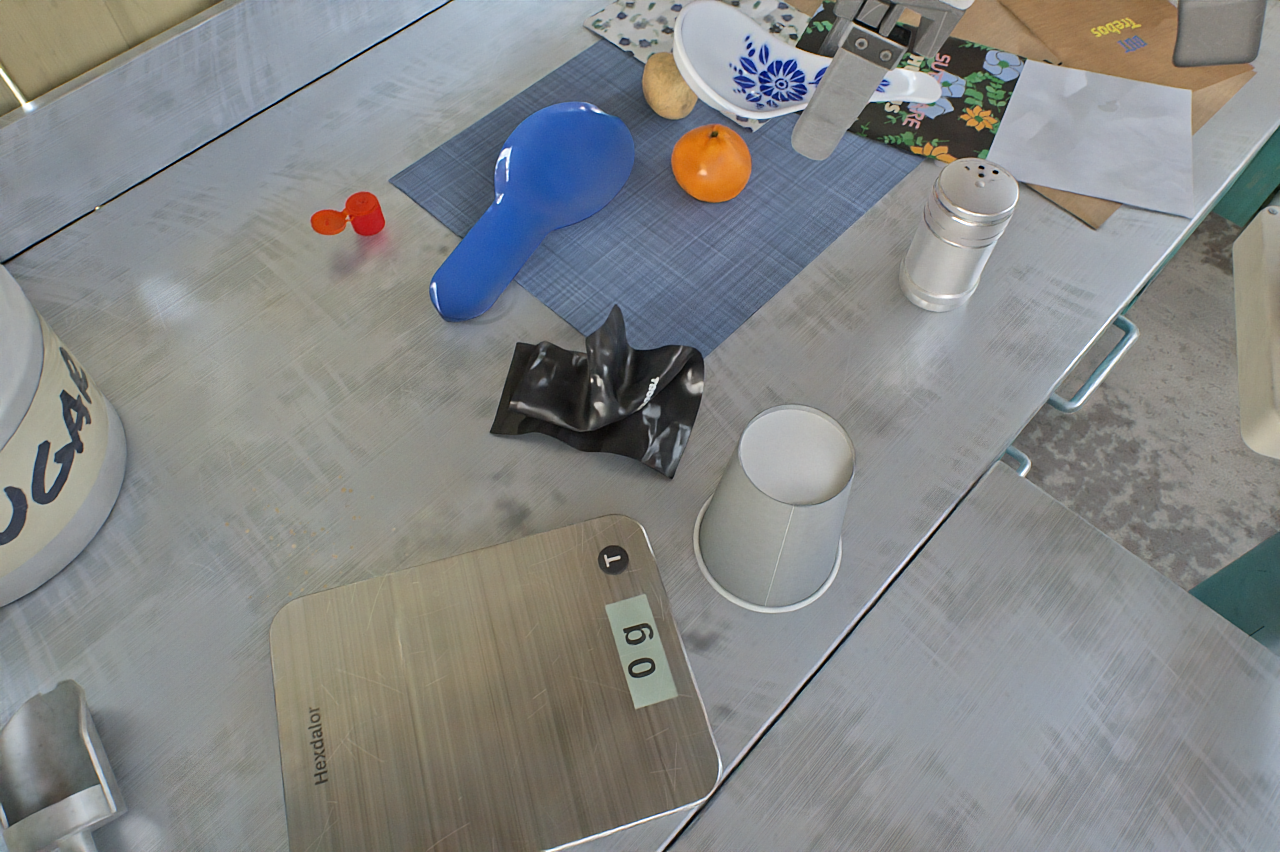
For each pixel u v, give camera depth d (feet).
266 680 1.669
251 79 2.345
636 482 1.884
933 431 1.956
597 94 2.471
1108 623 1.745
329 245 2.197
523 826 1.496
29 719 1.563
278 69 2.386
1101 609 1.759
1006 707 1.662
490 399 1.982
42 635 1.706
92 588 1.753
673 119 2.388
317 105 2.444
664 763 1.548
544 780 1.532
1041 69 2.536
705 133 2.161
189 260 2.168
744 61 1.184
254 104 2.396
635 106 2.449
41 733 1.562
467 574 1.715
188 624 1.720
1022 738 1.634
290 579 1.768
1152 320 5.818
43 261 2.160
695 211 2.259
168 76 2.175
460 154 2.349
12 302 1.532
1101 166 2.356
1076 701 1.669
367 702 1.593
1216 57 0.951
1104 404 5.492
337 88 2.479
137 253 2.176
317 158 2.344
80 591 1.750
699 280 2.149
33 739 1.554
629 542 1.753
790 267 2.172
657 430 1.920
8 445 1.516
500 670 1.625
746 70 1.189
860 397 1.997
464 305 2.081
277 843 1.532
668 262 2.175
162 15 2.161
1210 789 1.595
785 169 2.337
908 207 2.285
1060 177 2.329
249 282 2.136
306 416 1.954
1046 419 5.433
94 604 1.737
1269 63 2.584
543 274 2.152
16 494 1.571
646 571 1.723
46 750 1.555
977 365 2.044
